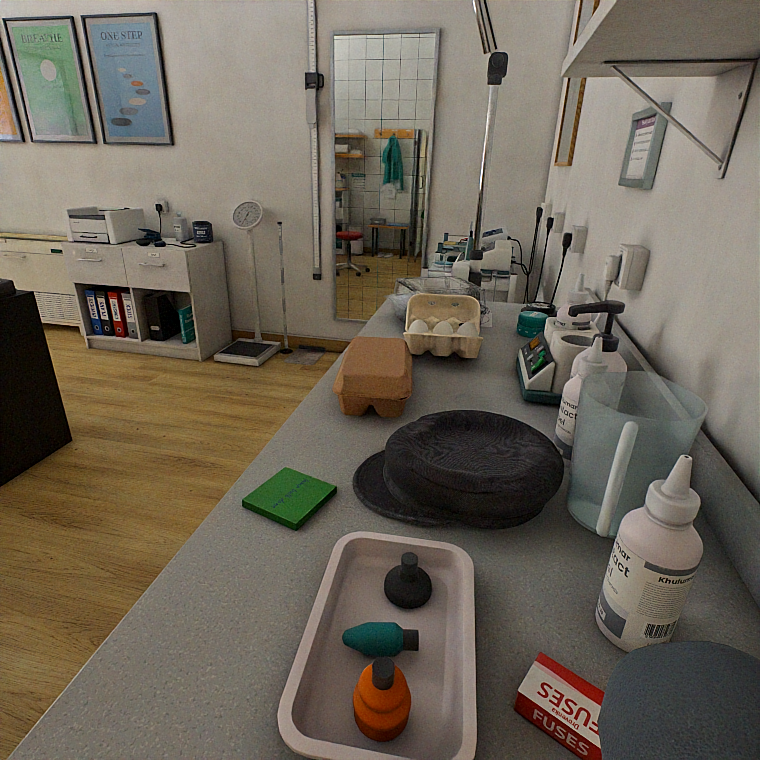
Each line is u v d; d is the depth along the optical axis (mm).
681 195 800
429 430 589
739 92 634
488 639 399
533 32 2554
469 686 337
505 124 2744
